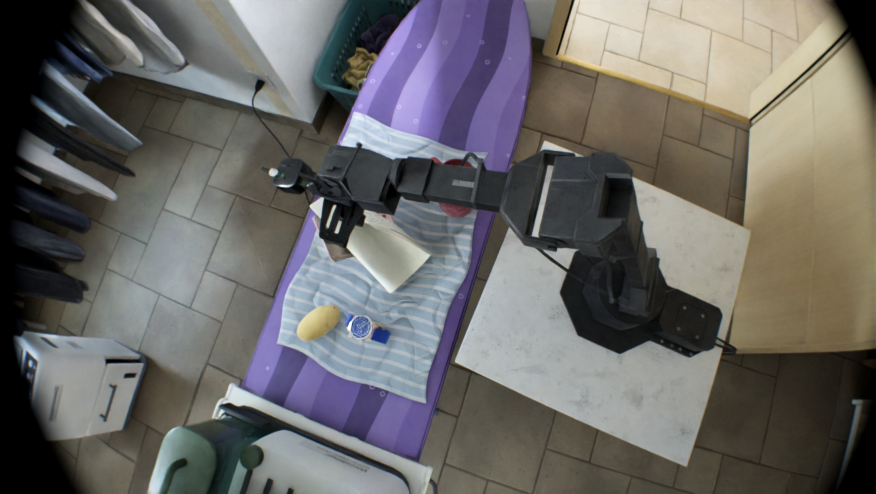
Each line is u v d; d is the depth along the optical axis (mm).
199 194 1706
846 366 1442
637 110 1729
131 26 1088
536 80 1776
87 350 1264
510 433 1449
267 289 1599
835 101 1132
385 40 1665
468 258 784
